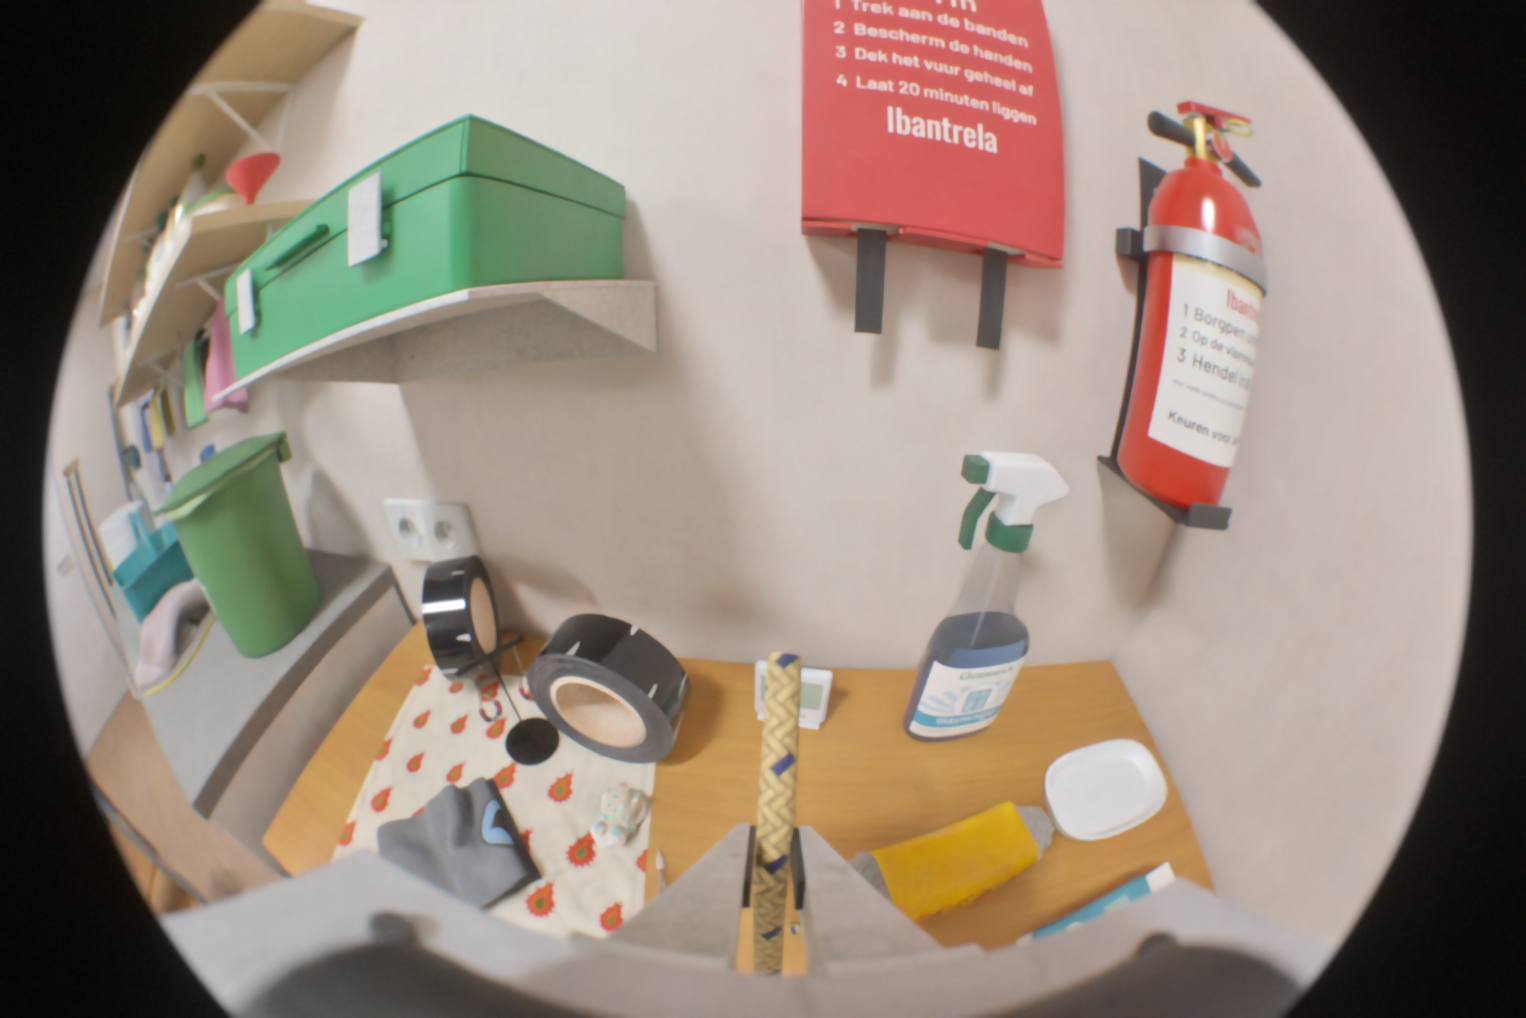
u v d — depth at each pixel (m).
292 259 0.119
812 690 0.382
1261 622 0.217
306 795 0.234
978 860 0.211
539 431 0.388
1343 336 0.095
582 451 0.394
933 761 0.360
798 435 0.371
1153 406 0.242
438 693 0.399
